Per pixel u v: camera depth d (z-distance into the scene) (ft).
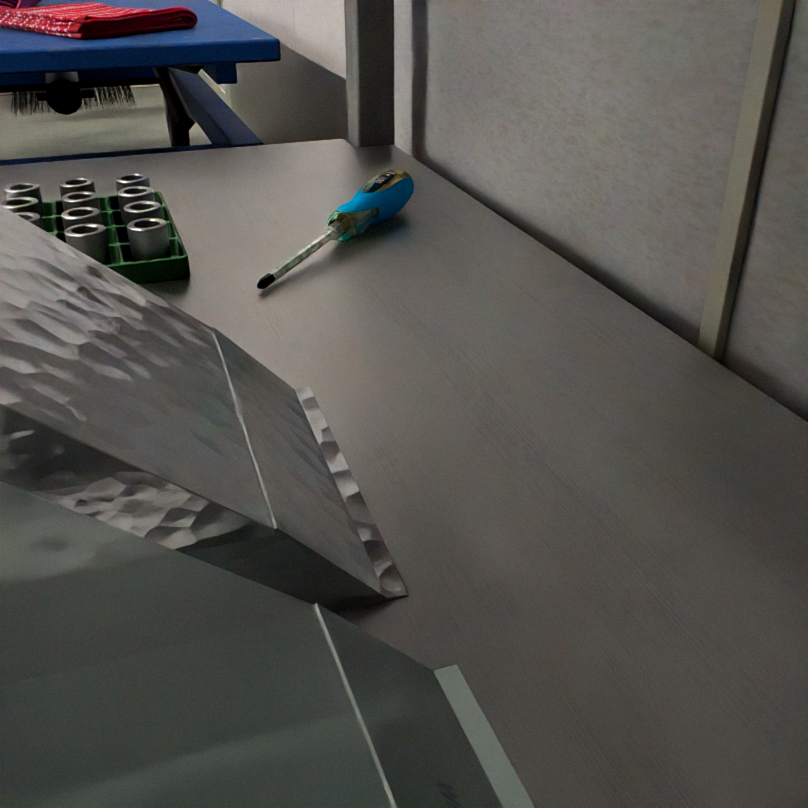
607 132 1.939
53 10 3.803
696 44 1.618
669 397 1.424
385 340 1.610
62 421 0.800
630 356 1.554
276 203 2.357
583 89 2.001
